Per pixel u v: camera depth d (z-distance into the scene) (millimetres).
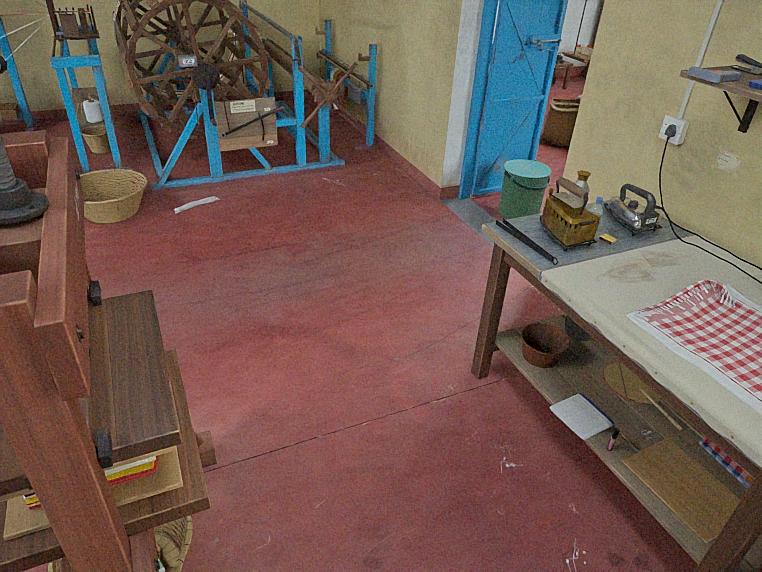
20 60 4840
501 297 2342
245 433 2276
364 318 2929
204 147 4792
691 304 1778
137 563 1267
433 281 3240
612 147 2549
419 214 3925
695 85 2125
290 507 2009
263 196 4062
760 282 1907
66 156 1345
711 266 1990
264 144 4130
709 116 2099
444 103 3794
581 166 2749
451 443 2275
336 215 3864
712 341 1640
